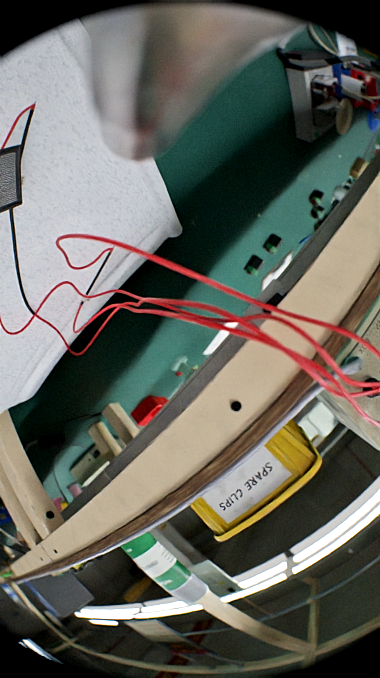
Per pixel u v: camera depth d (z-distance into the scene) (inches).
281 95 10.96
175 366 35.57
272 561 28.39
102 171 8.91
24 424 19.13
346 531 23.18
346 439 170.60
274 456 7.23
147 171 10.12
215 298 30.50
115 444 29.91
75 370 20.29
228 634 47.07
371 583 30.67
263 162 17.18
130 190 10.87
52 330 13.82
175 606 29.82
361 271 6.25
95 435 29.76
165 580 10.44
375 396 7.24
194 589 10.16
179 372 39.46
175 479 7.64
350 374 8.35
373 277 5.96
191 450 7.60
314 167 22.92
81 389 22.97
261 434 6.74
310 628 10.25
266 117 12.69
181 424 7.88
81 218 10.15
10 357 12.25
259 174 18.22
